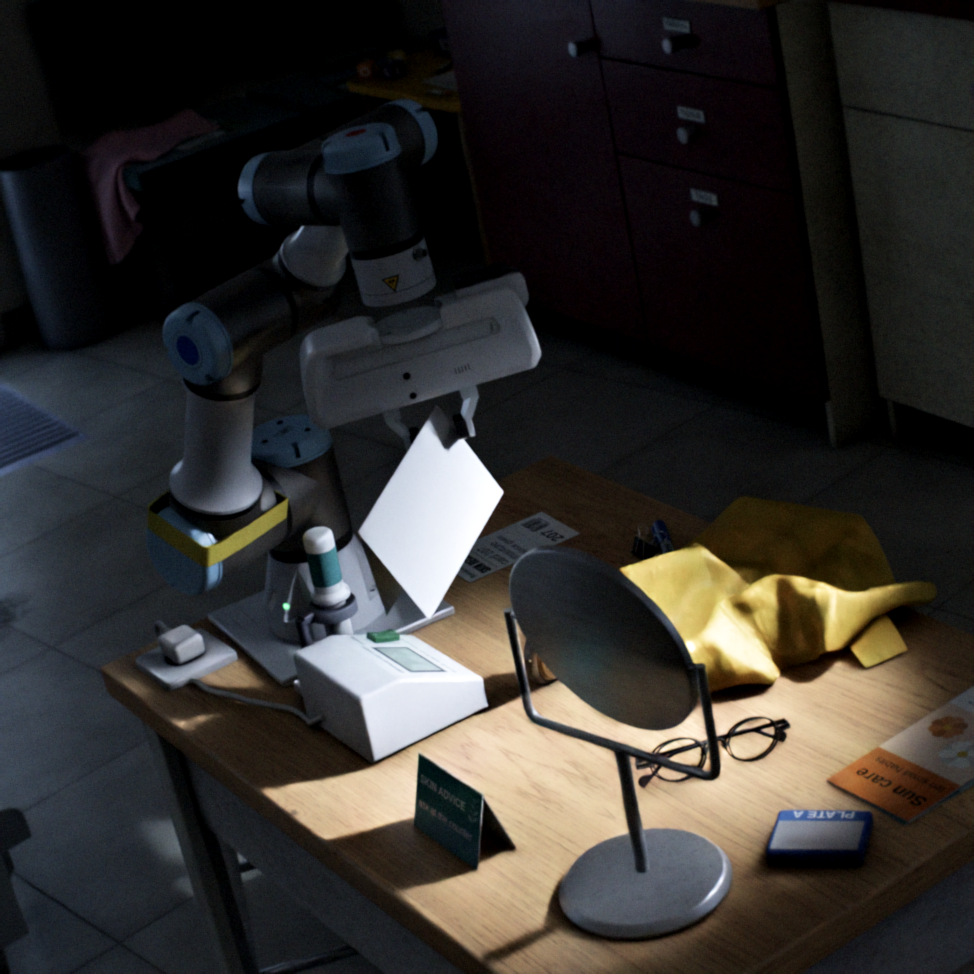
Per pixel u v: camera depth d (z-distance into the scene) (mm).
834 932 1692
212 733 2128
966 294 3816
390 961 1974
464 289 1823
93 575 4290
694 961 1673
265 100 5662
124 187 5276
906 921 1790
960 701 1923
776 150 3954
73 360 5443
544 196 4673
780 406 4363
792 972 1676
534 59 4500
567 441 4443
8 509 4668
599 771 1942
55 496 4683
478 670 2145
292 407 4884
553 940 1731
